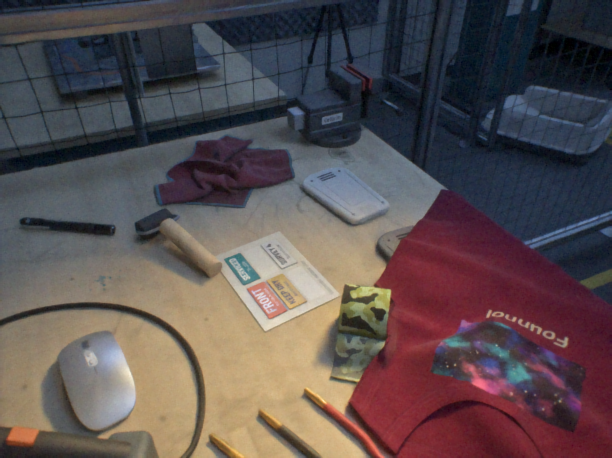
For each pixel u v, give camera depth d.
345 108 0.883
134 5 0.829
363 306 0.523
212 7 0.890
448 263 0.622
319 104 0.863
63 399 0.503
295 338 0.556
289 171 0.824
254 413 0.485
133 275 0.641
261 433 0.469
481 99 2.565
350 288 0.539
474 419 0.461
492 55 2.434
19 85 1.540
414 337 0.550
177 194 0.771
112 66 1.547
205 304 0.599
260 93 1.497
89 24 0.823
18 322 0.583
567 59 3.697
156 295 0.612
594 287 1.879
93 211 0.753
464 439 0.458
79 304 0.595
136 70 0.990
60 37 0.809
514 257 0.654
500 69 2.993
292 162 0.862
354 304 0.525
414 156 1.345
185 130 1.448
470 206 0.746
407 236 0.671
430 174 2.515
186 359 0.536
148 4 0.837
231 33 2.683
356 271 0.641
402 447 0.457
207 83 1.560
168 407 0.492
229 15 0.902
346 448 0.458
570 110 2.772
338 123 0.894
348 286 0.543
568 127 2.486
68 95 1.486
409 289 0.602
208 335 0.561
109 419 0.476
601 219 1.985
